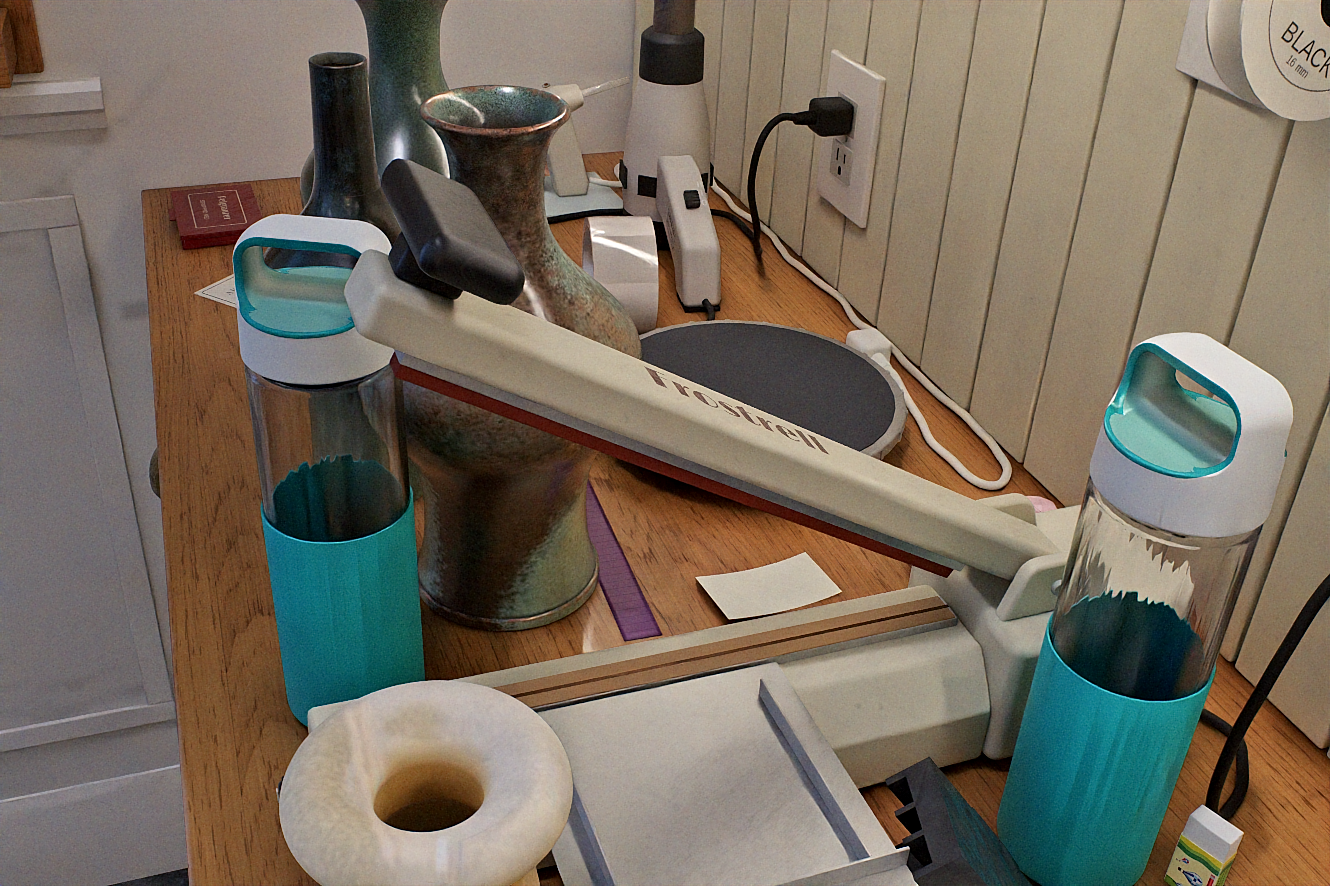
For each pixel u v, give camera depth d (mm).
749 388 916
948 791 534
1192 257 717
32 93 1168
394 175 468
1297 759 673
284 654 639
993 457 912
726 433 525
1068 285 824
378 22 826
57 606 1457
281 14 1223
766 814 532
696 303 1080
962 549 608
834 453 573
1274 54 507
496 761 430
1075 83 789
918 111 962
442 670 701
